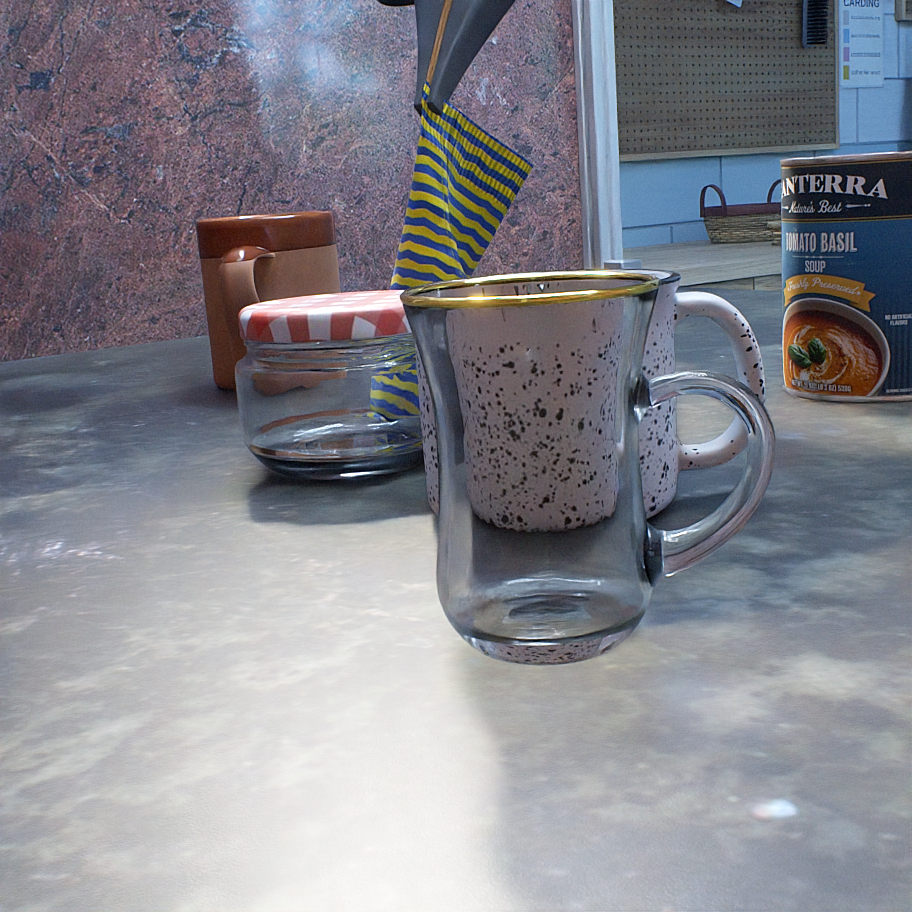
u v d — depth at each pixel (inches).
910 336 21.68
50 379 32.87
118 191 38.87
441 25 22.42
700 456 16.09
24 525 17.41
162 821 8.71
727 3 137.86
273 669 11.43
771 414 21.60
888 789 8.44
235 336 27.70
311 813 8.68
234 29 40.20
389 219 44.48
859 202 21.34
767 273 106.49
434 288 11.66
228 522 16.83
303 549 15.29
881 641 11.06
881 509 15.25
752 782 8.68
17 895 7.85
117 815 8.83
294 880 7.83
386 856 8.05
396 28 43.51
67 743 10.10
